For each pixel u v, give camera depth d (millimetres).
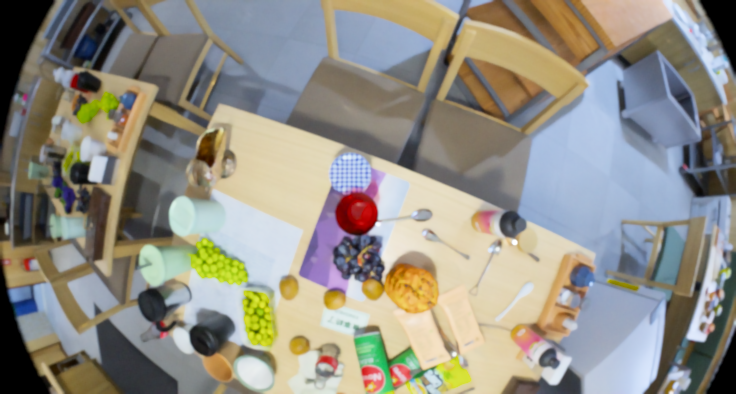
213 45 1413
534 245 625
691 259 615
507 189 931
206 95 1205
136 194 1380
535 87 910
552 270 643
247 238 649
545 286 642
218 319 591
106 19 1273
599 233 1359
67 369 866
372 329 641
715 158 839
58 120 615
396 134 939
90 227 591
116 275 923
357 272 607
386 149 938
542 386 842
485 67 1137
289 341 640
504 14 923
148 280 471
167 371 1333
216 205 617
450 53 1334
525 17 655
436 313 641
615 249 1354
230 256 648
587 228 1361
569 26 530
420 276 526
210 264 578
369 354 557
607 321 637
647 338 496
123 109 655
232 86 1399
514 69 712
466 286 643
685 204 1359
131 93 614
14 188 564
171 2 1441
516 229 439
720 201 884
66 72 512
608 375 494
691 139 925
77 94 663
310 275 644
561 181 1372
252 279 645
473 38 639
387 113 942
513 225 446
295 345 601
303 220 651
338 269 629
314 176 654
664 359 1019
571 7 457
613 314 644
